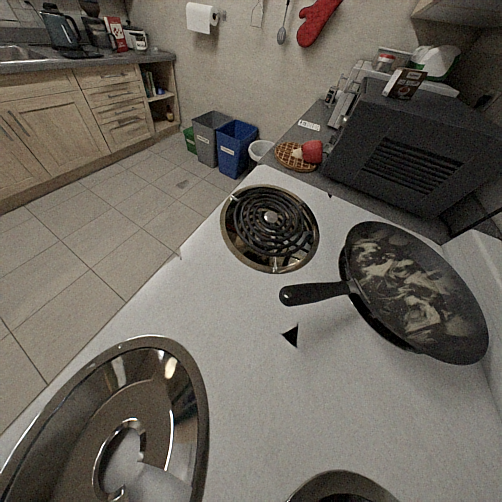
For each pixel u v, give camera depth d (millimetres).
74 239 1181
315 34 1101
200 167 1904
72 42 1309
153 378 246
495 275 324
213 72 1664
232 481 186
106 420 219
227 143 1578
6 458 178
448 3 566
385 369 267
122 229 1278
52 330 858
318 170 637
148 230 1300
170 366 247
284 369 252
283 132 1642
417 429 229
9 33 1251
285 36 1189
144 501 194
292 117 1524
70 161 1403
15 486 173
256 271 345
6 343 807
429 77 753
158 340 255
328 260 383
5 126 1048
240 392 231
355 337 291
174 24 1598
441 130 390
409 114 402
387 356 279
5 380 734
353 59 1129
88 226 1259
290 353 265
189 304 292
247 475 190
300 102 1426
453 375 273
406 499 192
